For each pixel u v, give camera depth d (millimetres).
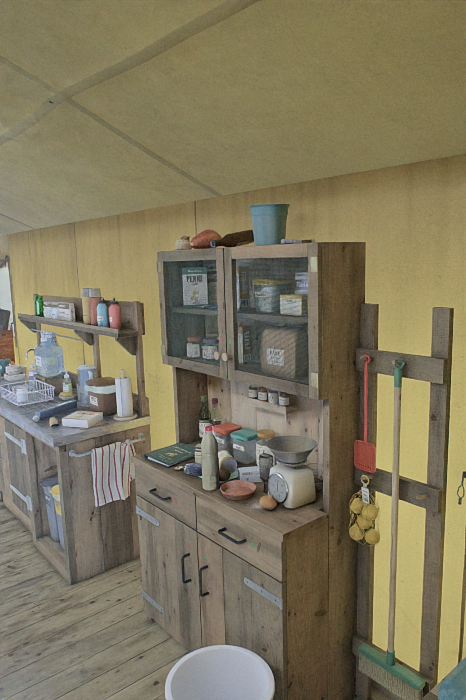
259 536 1925
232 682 1969
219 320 2249
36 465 3428
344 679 2170
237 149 2099
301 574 1922
